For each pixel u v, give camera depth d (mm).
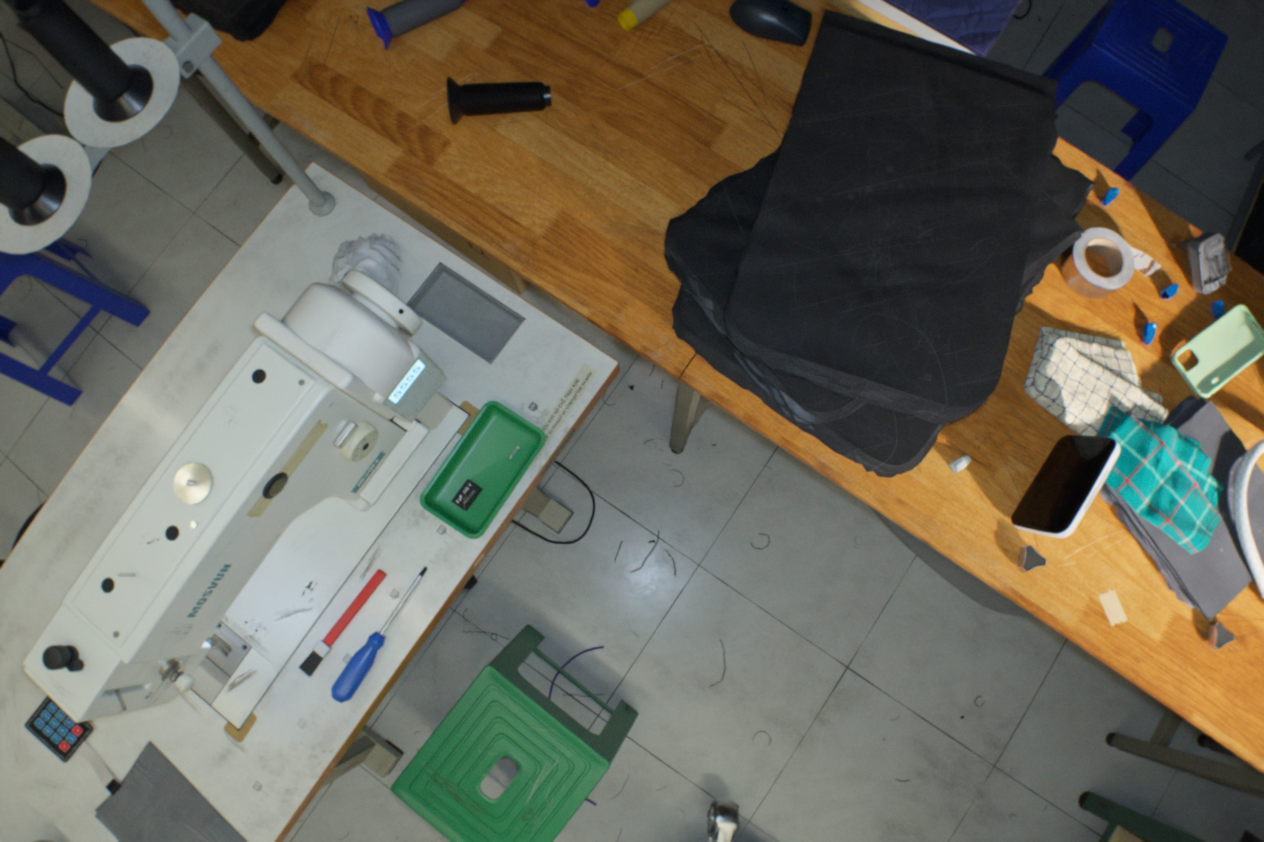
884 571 1690
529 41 1106
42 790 890
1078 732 1613
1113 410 951
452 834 1170
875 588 1683
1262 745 892
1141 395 955
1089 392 958
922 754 1609
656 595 1683
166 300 1836
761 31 1088
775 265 811
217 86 765
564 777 1187
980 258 811
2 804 885
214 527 692
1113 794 1583
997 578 942
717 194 948
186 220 1881
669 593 1684
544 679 1648
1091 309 1015
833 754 1611
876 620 1669
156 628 681
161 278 1849
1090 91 1944
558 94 1086
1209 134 1920
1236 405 986
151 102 675
